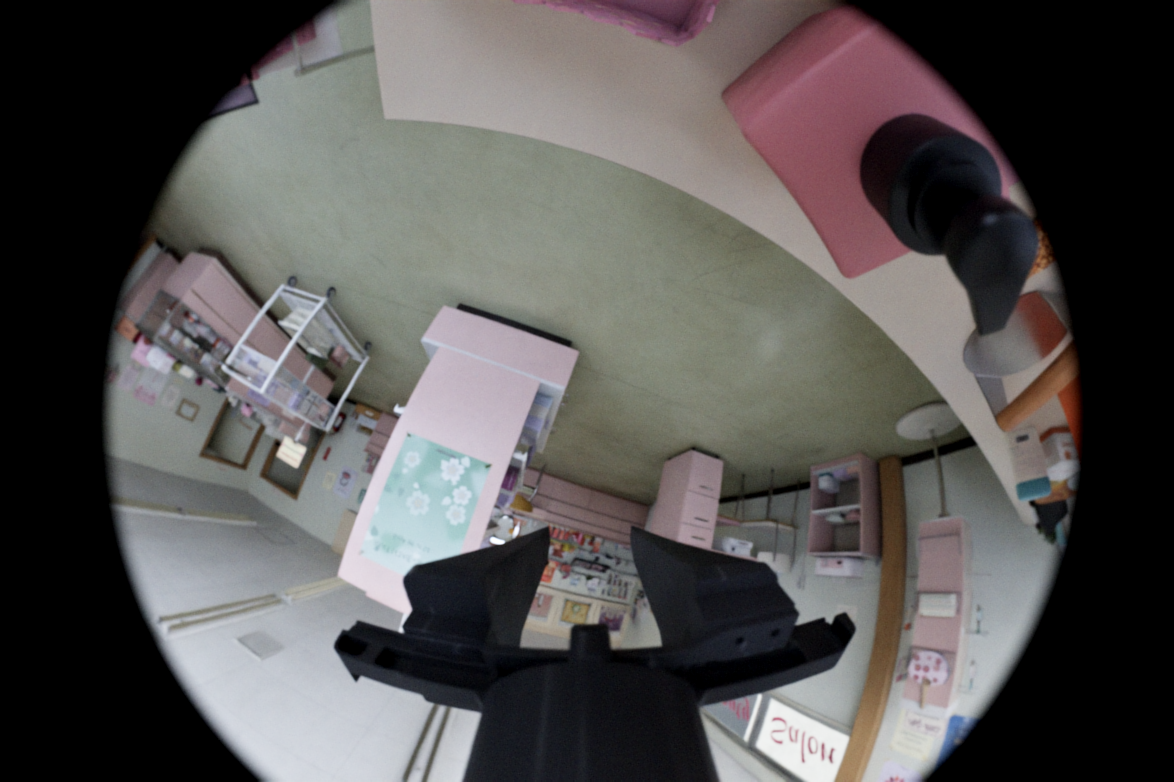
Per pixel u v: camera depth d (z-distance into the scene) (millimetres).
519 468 1279
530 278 1060
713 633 62
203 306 1103
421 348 1836
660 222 726
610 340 1288
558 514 4415
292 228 920
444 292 1243
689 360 1255
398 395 3092
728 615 64
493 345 1231
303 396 1436
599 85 120
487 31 89
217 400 2398
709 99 113
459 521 946
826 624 70
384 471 928
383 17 66
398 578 818
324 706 877
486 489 1009
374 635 68
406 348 1896
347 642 65
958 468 930
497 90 128
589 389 1754
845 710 920
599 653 52
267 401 2122
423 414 1038
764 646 62
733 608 67
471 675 66
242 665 708
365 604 2448
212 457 2416
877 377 913
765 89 54
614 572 4575
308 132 490
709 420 1685
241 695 537
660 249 809
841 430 1329
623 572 4606
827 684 1136
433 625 71
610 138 154
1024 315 97
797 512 2107
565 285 1054
